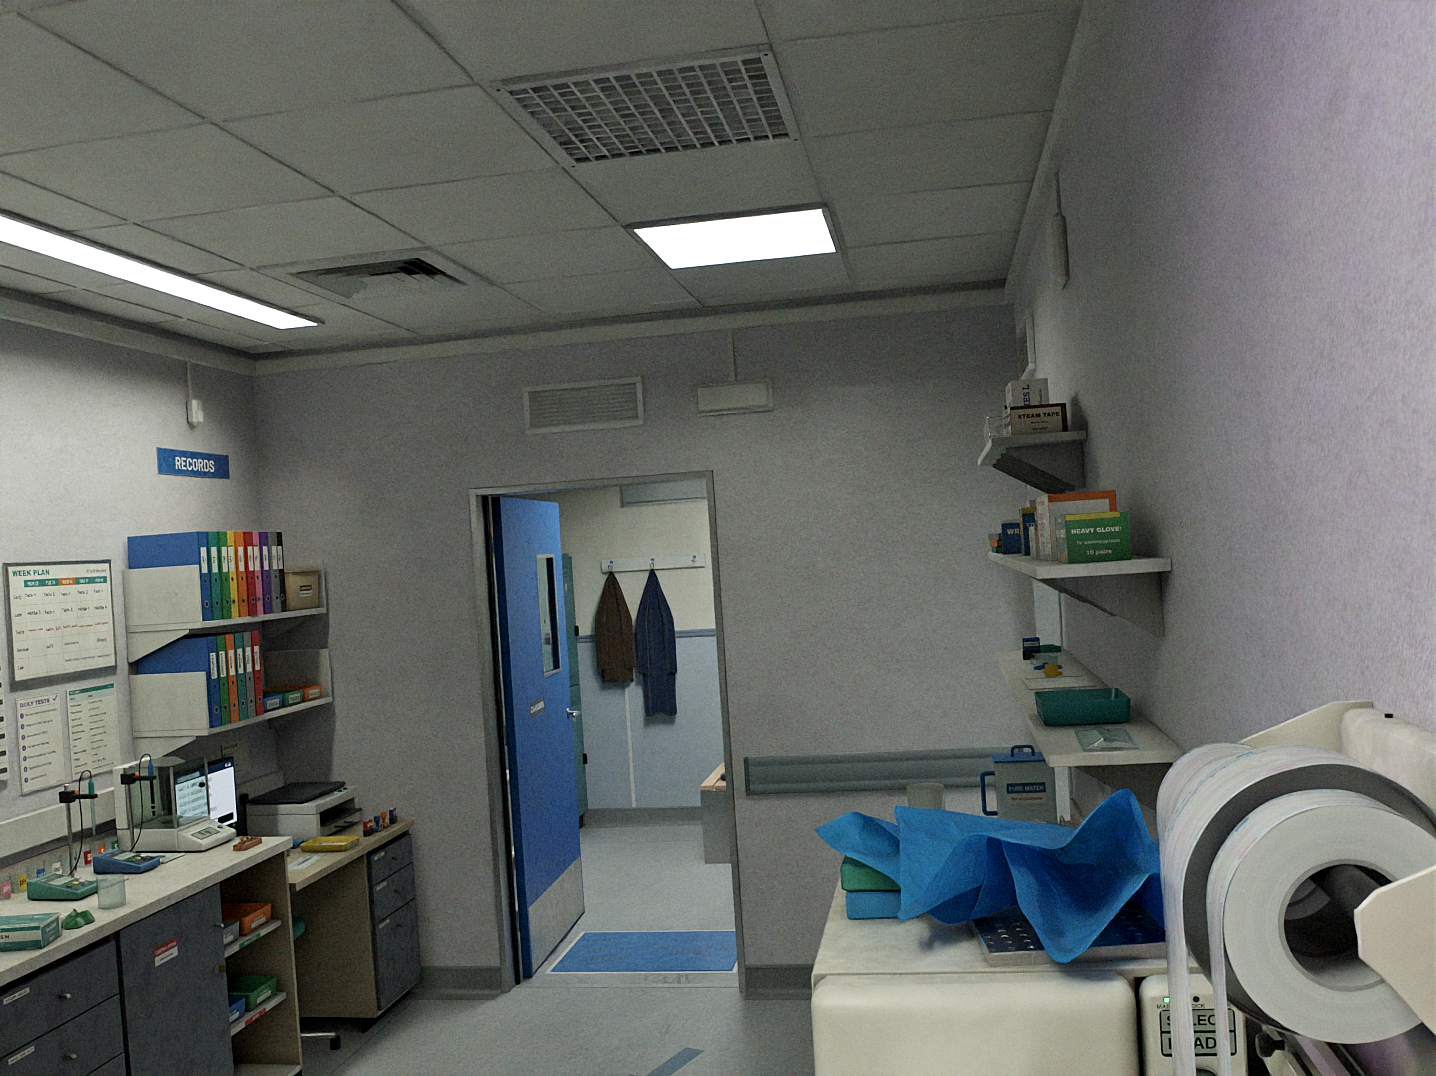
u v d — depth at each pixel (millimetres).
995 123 3017
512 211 3517
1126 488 2404
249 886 4314
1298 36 1155
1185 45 1623
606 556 8483
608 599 8412
